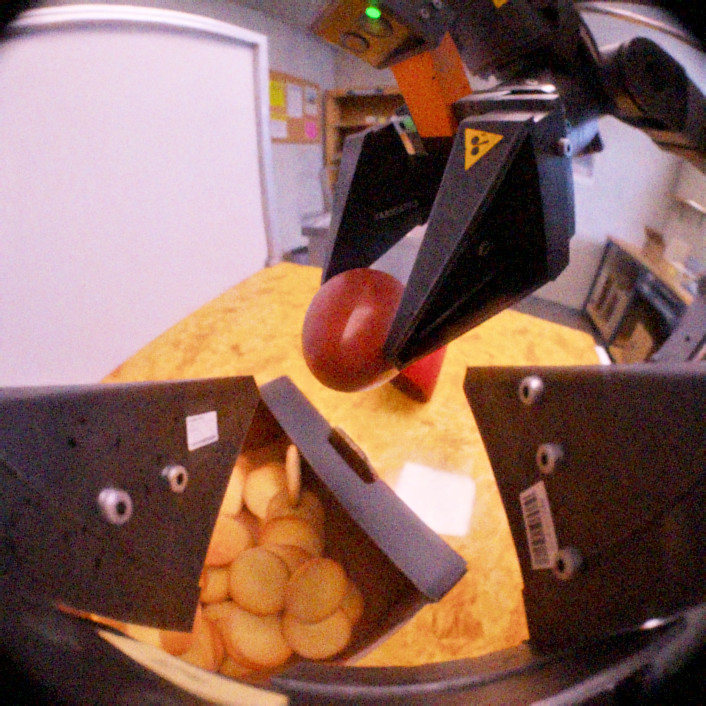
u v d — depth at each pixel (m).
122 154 0.377
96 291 0.435
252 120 0.644
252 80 0.567
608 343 1.626
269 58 1.349
